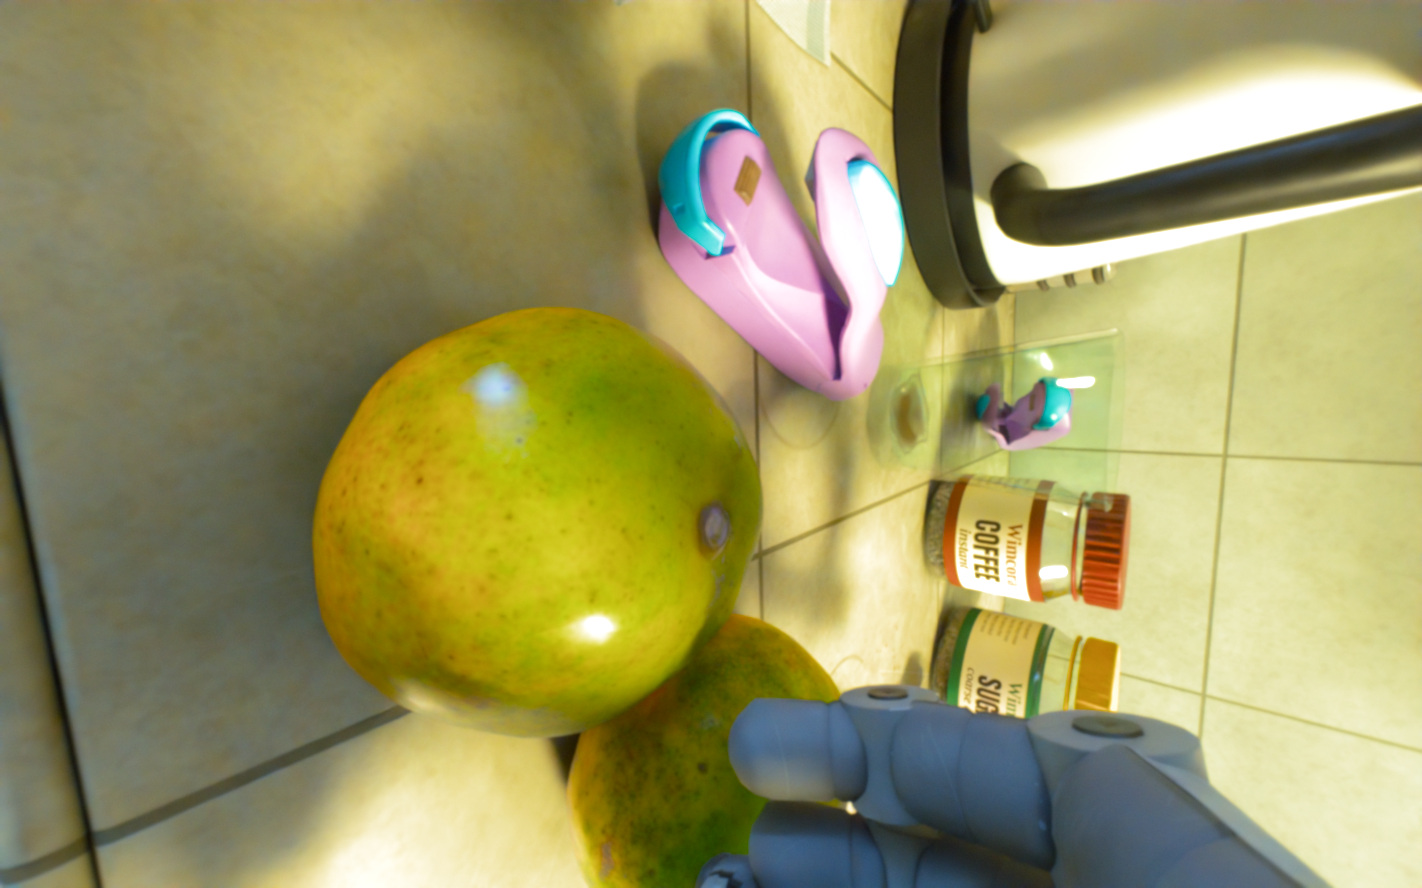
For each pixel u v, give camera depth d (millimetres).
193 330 85
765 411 205
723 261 149
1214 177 185
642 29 150
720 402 100
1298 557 406
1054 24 243
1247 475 419
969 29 267
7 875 74
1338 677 400
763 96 193
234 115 87
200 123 84
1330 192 174
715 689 123
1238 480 423
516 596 68
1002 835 61
